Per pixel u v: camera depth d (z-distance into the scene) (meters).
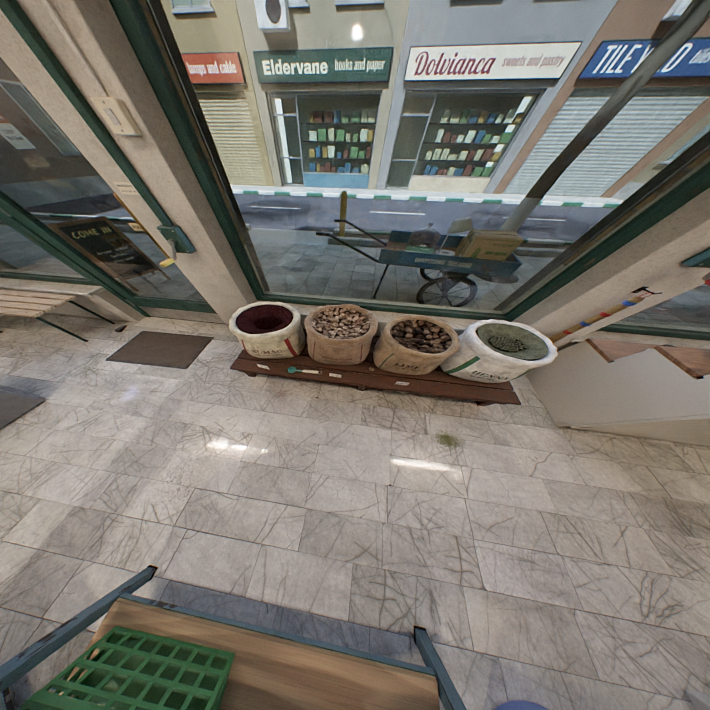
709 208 0.609
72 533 0.865
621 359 0.997
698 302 2.251
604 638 0.693
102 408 1.275
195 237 0.919
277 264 2.855
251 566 0.803
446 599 0.749
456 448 1.127
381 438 1.162
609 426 1.008
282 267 2.786
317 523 0.896
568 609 0.738
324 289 2.368
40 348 1.641
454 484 1.006
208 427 1.196
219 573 0.789
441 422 1.233
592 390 1.084
